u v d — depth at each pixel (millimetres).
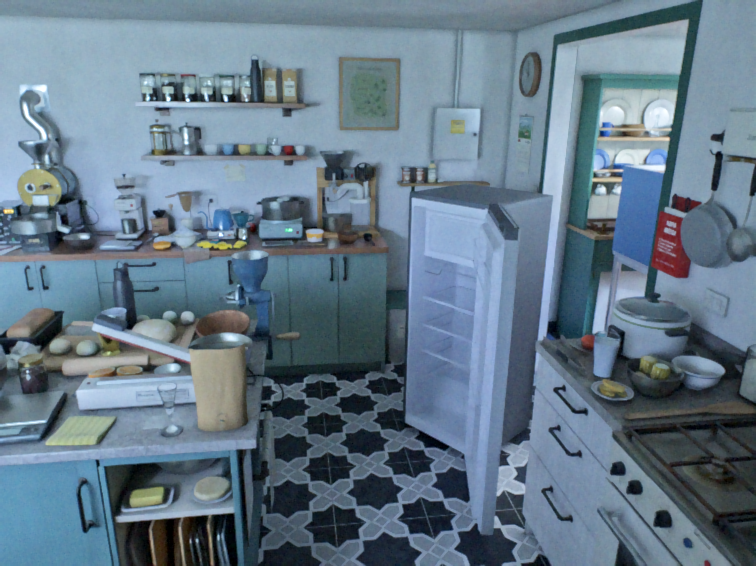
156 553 1731
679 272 2237
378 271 3643
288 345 3708
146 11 3184
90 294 3429
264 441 2156
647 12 2444
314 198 4015
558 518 1995
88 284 3409
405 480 2803
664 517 1371
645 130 4194
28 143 3299
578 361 1983
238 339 1979
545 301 3764
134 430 1574
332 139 3911
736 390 1837
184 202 3707
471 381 2702
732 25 1985
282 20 3483
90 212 3831
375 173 3904
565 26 3184
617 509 1598
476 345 2643
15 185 3715
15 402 1650
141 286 3458
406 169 3943
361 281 3647
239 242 3473
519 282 2780
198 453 1580
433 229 2929
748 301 1953
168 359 1915
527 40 3698
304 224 4060
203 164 3841
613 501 1618
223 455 1593
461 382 3210
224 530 1861
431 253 2962
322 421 3305
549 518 2174
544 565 2302
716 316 2104
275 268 3542
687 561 1321
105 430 1558
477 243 2751
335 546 2385
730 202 2019
